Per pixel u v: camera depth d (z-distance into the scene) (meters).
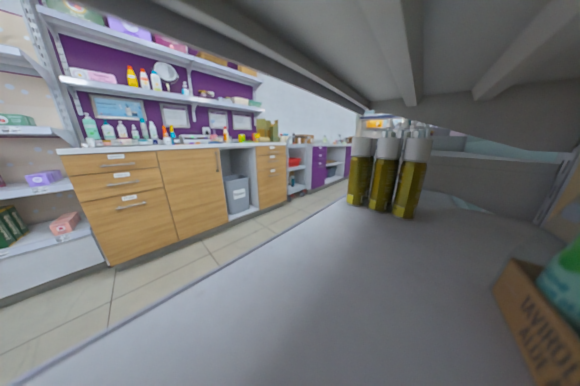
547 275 0.093
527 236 0.220
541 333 0.081
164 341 0.100
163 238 1.092
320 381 0.084
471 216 0.293
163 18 0.097
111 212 0.847
